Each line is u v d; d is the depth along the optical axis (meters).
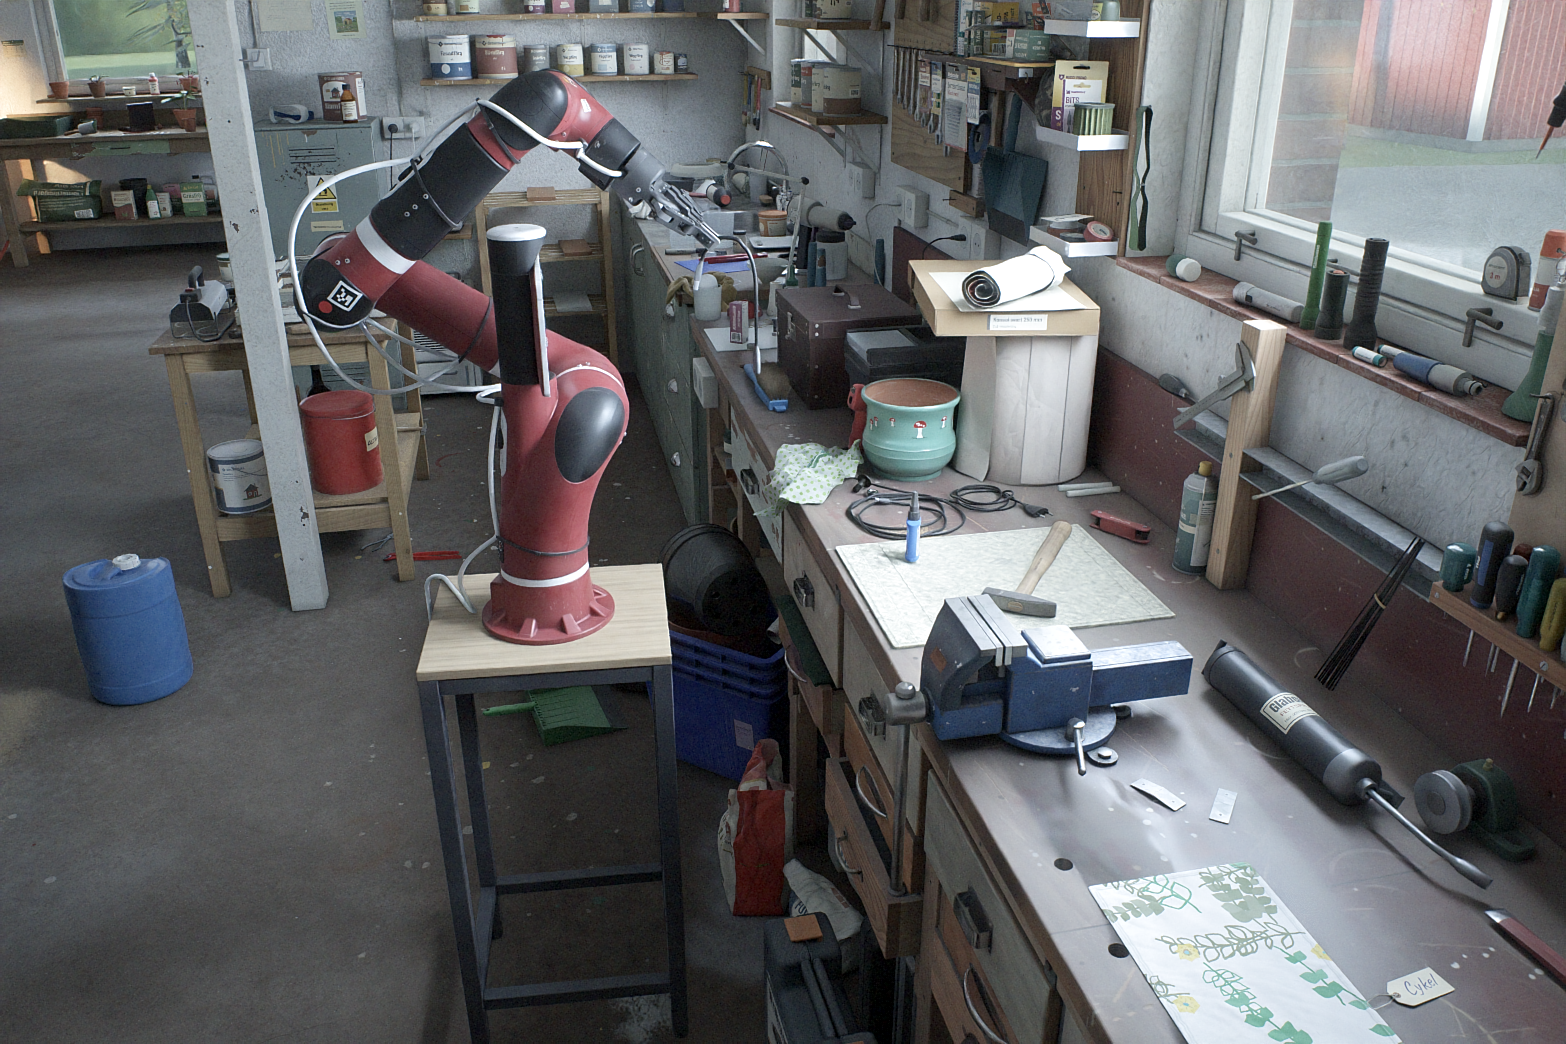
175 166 8.786
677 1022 2.097
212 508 3.573
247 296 3.216
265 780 2.814
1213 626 1.682
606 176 1.740
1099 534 1.969
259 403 3.332
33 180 8.349
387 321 3.565
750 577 2.613
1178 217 2.085
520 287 1.683
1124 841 1.256
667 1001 2.195
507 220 5.440
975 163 2.685
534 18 4.945
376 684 3.210
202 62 2.977
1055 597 1.755
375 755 2.909
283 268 3.992
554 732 2.941
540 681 1.797
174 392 3.409
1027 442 2.126
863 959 2.058
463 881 1.919
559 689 3.180
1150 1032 1.022
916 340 2.363
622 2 5.184
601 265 5.235
